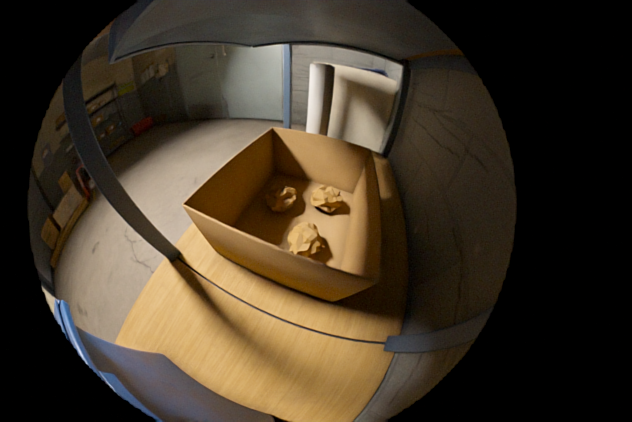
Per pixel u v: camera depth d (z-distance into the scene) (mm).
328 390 131
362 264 221
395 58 196
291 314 283
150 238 281
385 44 136
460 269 111
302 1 64
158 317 250
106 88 1092
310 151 487
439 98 189
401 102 469
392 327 212
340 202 458
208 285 330
